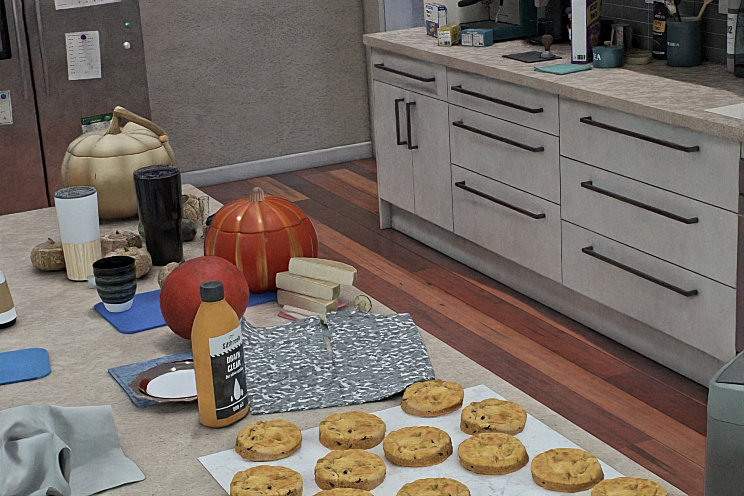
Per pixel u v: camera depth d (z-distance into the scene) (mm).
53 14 5941
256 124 7285
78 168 3248
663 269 4360
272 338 2468
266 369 2328
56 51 5986
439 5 5760
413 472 1940
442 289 5415
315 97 7400
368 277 5612
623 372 4511
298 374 2306
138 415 2193
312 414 2156
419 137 5747
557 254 4923
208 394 2108
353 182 7116
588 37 4958
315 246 2744
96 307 2697
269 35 7195
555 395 4366
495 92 5111
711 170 4055
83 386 2323
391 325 2507
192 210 3203
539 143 4896
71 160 3268
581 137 4646
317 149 7481
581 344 4770
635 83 4579
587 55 4966
